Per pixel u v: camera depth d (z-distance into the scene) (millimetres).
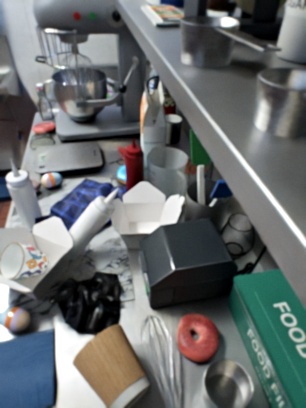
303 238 140
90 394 526
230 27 314
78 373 552
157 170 1074
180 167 1080
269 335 509
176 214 745
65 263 699
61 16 981
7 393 511
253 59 378
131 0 803
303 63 364
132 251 780
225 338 610
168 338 563
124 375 477
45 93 1196
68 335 605
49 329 608
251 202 184
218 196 651
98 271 701
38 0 965
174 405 501
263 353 521
